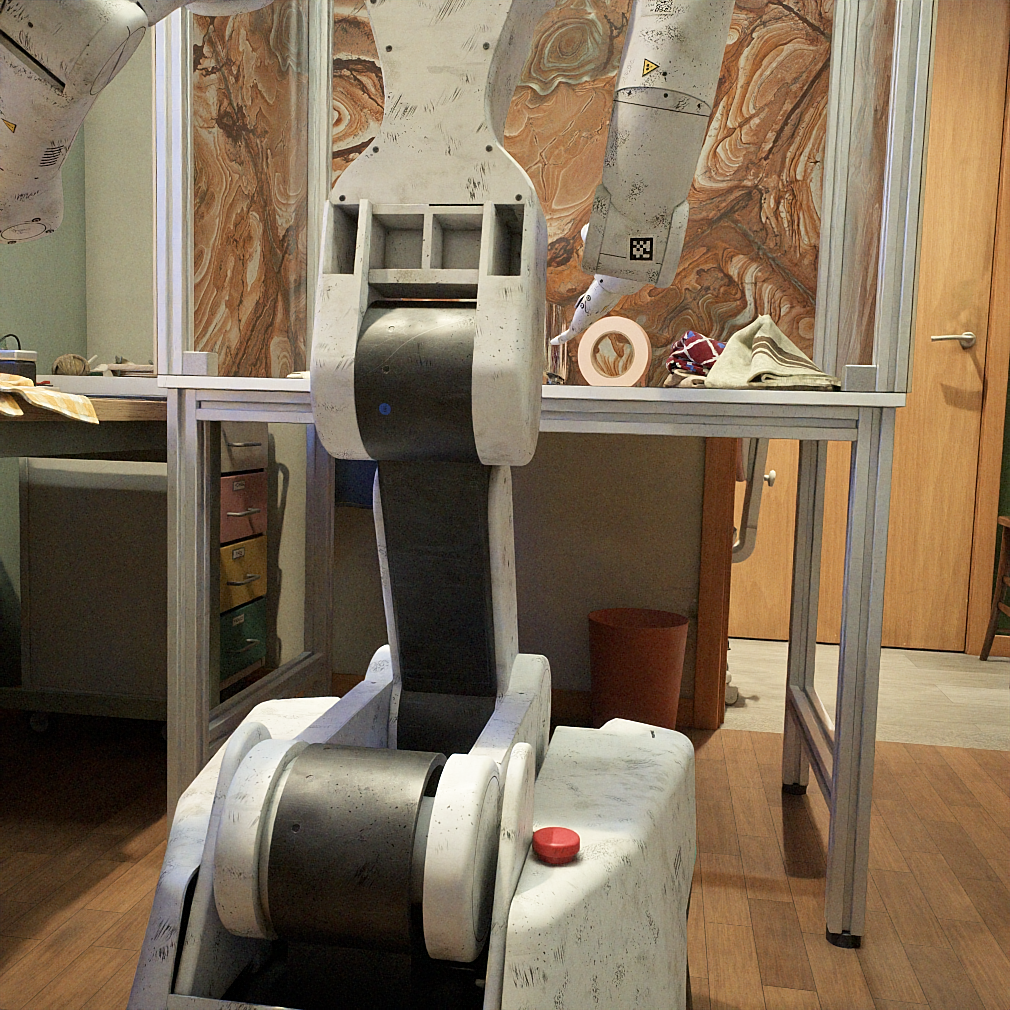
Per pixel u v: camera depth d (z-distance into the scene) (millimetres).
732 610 3452
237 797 778
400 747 1113
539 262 968
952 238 3243
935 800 2022
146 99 2542
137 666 2156
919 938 1477
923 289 3270
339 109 2117
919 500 3326
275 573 2595
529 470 2469
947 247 3248
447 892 734
